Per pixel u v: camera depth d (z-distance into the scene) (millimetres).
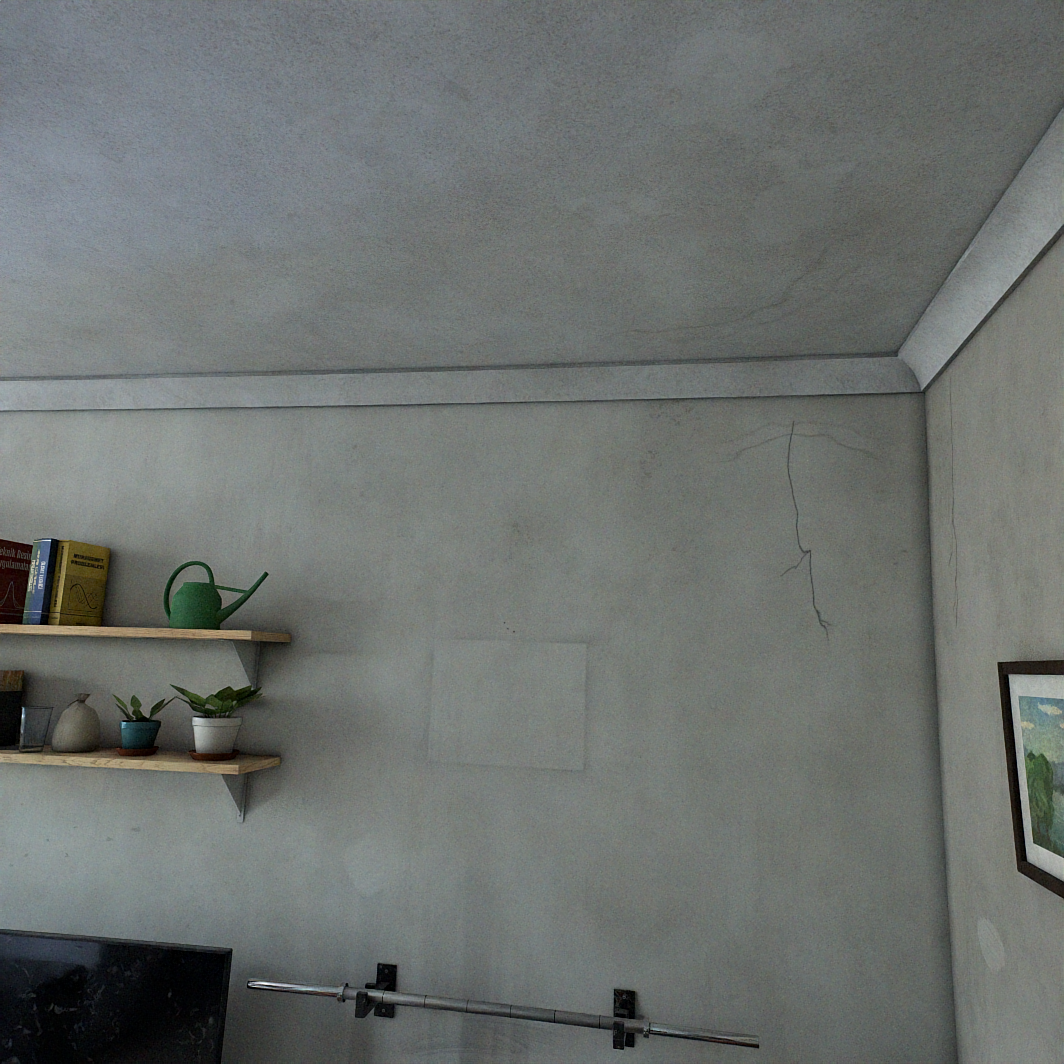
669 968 2029
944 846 1966
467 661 2240
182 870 2289
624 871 2082
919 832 1979
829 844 2009
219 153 1374
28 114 1305
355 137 1315
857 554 2104
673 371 2211
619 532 2222
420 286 1817
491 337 2082
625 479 2242
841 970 1963
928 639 2043
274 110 1262
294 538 2389
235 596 2392
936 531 2027
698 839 2063
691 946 2028
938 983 1925
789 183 1394
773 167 1352
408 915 2160
